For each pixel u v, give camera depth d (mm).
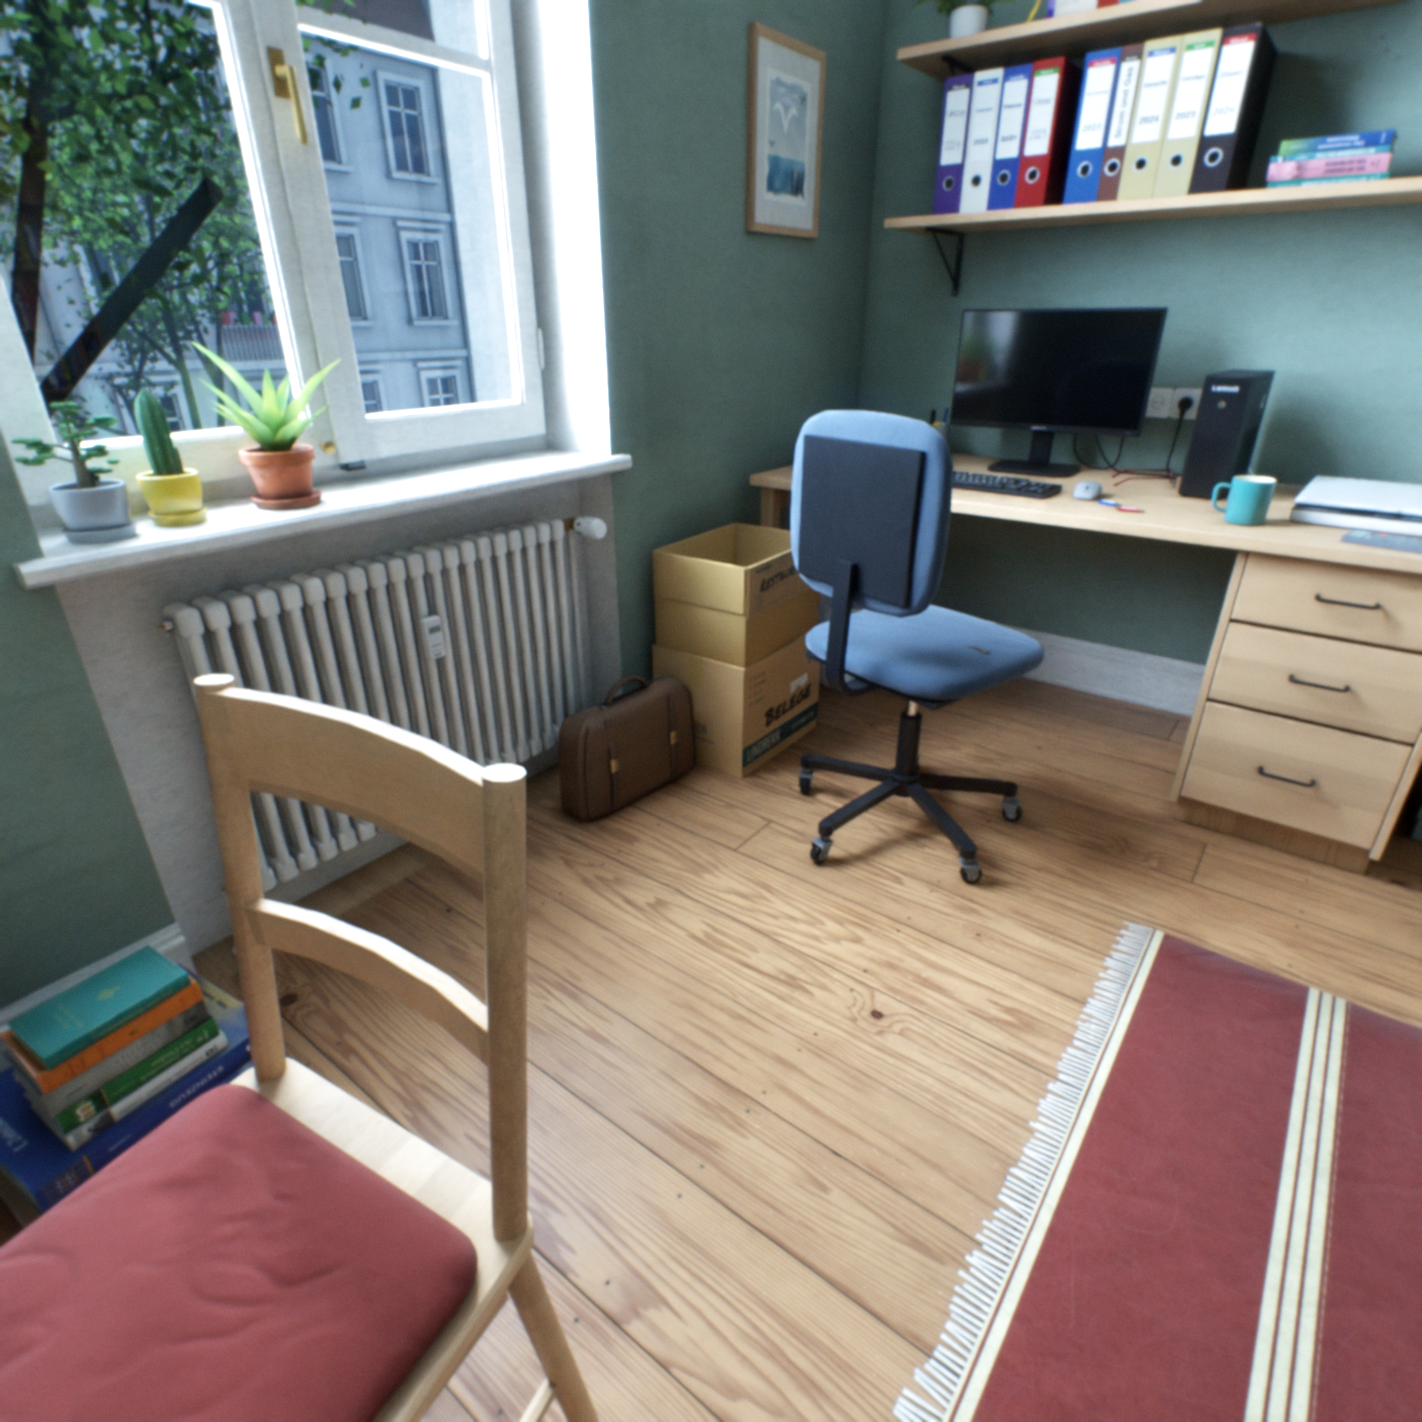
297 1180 714
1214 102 1895
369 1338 604
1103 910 1777
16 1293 630
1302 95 2007
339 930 743
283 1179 714
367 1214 687
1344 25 1924
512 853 575
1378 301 2050
